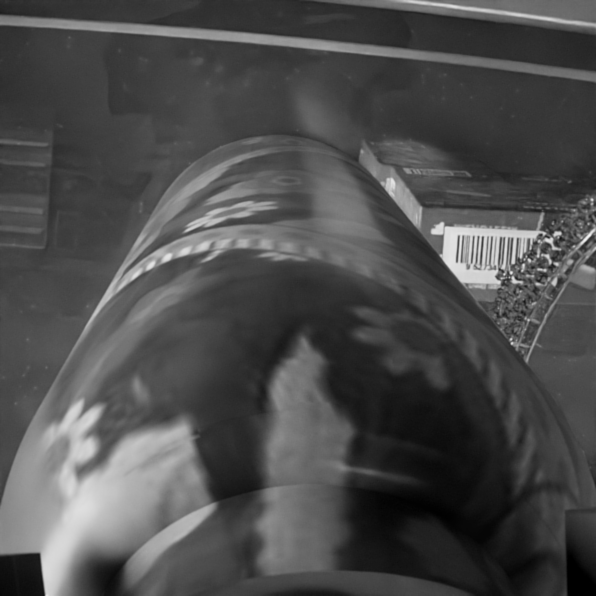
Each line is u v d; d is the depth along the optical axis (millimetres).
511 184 515
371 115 756
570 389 807
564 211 457
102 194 762
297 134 758
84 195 762
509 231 455
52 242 769
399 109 756
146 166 759
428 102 756
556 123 762
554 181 532
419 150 748
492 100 757
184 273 154
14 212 763
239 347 125
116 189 762
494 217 454
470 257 457
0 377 790
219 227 179
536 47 749
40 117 748
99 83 745
